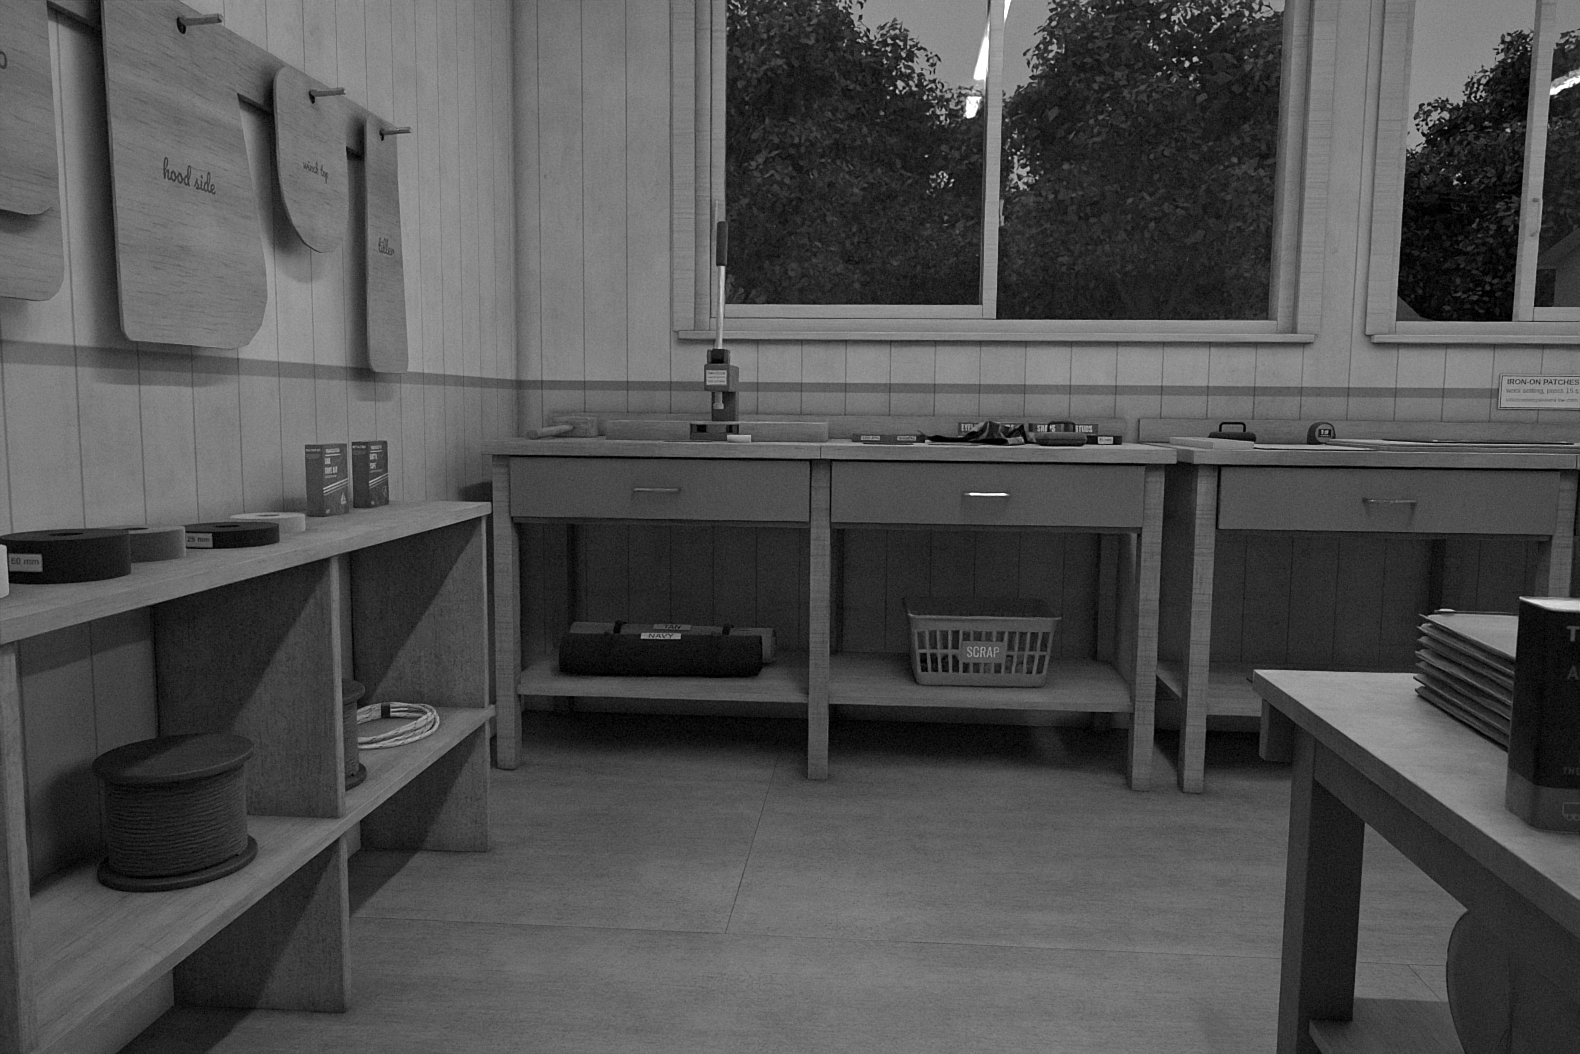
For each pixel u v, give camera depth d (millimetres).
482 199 3183
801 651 3498
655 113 3410
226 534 1605
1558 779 956
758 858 2449
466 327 3079
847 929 2120
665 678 3133
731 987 1904
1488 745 1211
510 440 2943
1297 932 1473
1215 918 2182
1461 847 997
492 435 3300
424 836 2473
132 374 1712
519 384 3525
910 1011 1834
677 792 2862
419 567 2412
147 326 1657
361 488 2243
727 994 1881
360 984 1901
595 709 3605
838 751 3218
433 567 2410
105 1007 1229
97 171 1628
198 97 1778
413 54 2704
